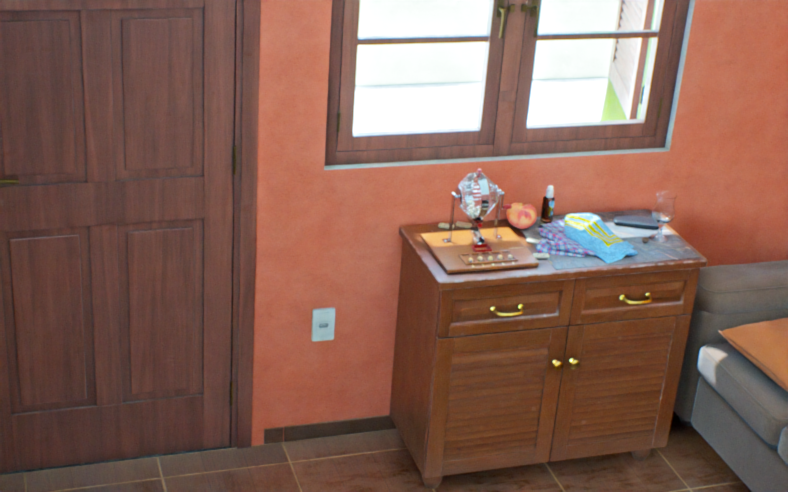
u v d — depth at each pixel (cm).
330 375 433.2
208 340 413.2
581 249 401.6
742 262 464.9
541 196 426.7
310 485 418.3
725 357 426.4
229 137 384.5
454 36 395.6
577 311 400.6
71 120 368.3
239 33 371.0
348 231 410.8
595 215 430.6
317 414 438.7
